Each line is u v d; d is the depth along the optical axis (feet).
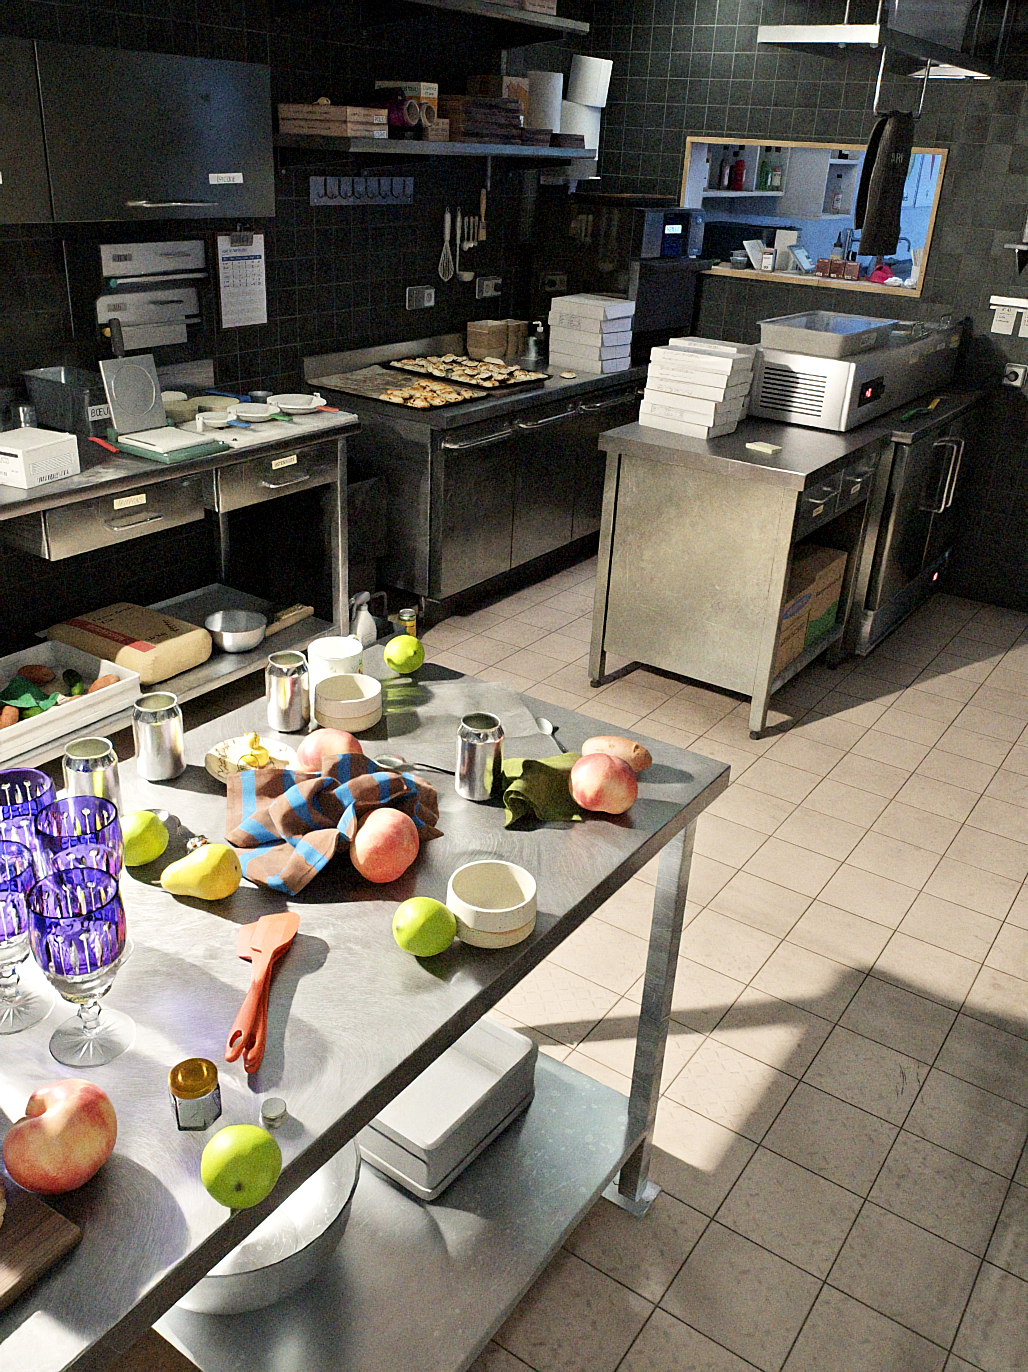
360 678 5.967
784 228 19.399
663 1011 6.227
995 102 14.445
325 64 13.270
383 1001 4.021
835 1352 6.070
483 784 5.194
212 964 4.153
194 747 5.586
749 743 12.273
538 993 8.510
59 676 11.334
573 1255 6.524
